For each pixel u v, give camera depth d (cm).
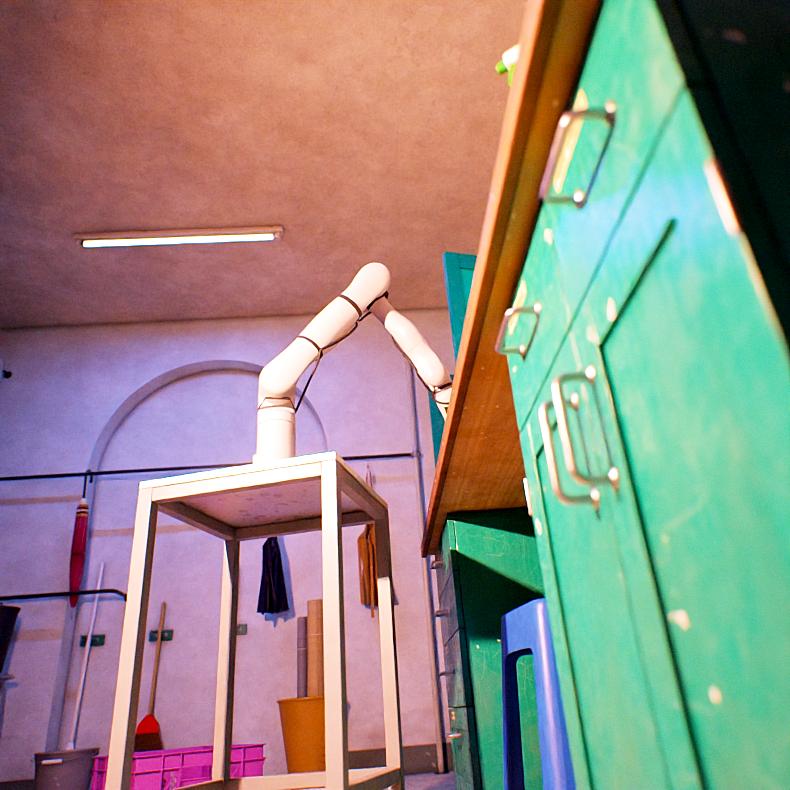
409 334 185.2
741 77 41.5
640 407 51.9
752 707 38.2
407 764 368.8
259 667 403.7
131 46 295.3
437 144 360.0
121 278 444.1
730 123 39.7
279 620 416.3
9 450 444.5
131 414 476.4
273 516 166.1
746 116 39.9
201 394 485.4
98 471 428.8
